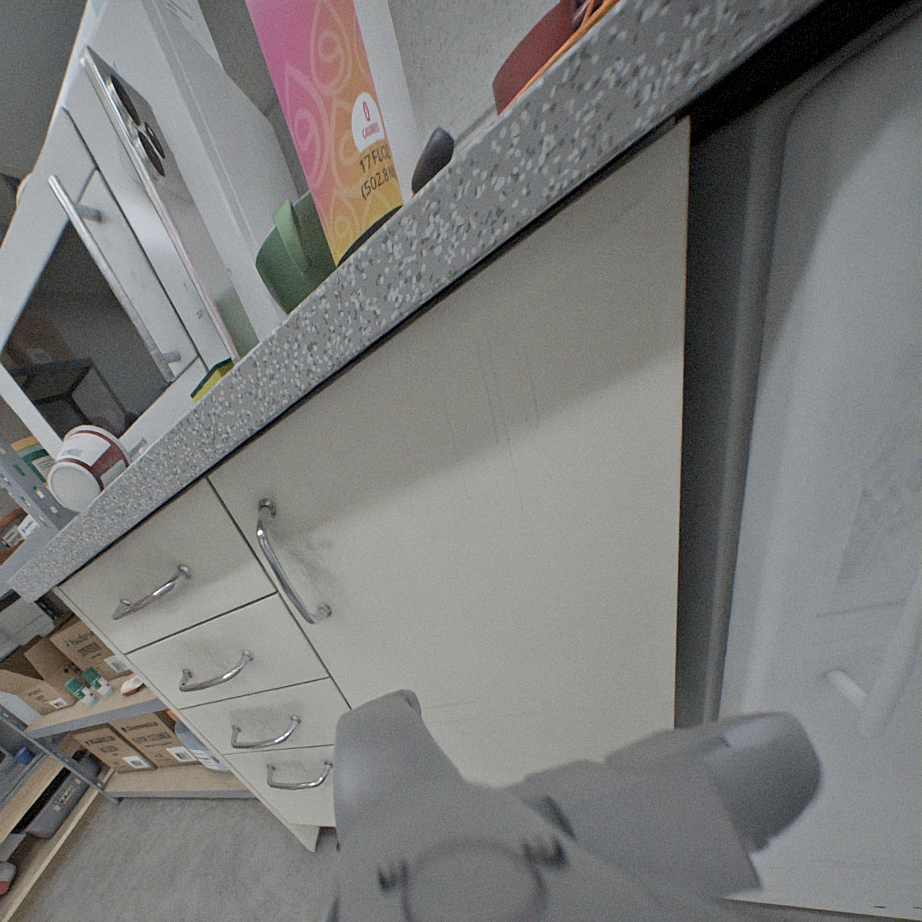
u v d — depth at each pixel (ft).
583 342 0.726
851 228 0.530
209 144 1.083
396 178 0.699
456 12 1.523
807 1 0.412
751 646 0.968
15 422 3.477
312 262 0.901
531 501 0.933
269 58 0.636
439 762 0.300
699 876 0.247
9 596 4.903
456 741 1.629
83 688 3.783
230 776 3.995
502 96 1.262
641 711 1.237
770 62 1.399
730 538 0.977
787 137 0.567
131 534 1.419
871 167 0.496
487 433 0.869
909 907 1.355
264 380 0.820
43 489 2.031
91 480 1.370
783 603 0.855
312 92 0.623
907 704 0.911
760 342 0.752
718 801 0.250
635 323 0.690
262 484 1.123
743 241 0.692
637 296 0.668
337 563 1.224
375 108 0.646
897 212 0.509
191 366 1.418
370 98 0.636
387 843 0.179
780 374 0.680
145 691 3.279
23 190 1.624
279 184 1.590
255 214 1.271
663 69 0.461
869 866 1.286
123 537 1.533
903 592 0.773
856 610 0.818
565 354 0.744
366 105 0.634
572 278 0.678
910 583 0.760
